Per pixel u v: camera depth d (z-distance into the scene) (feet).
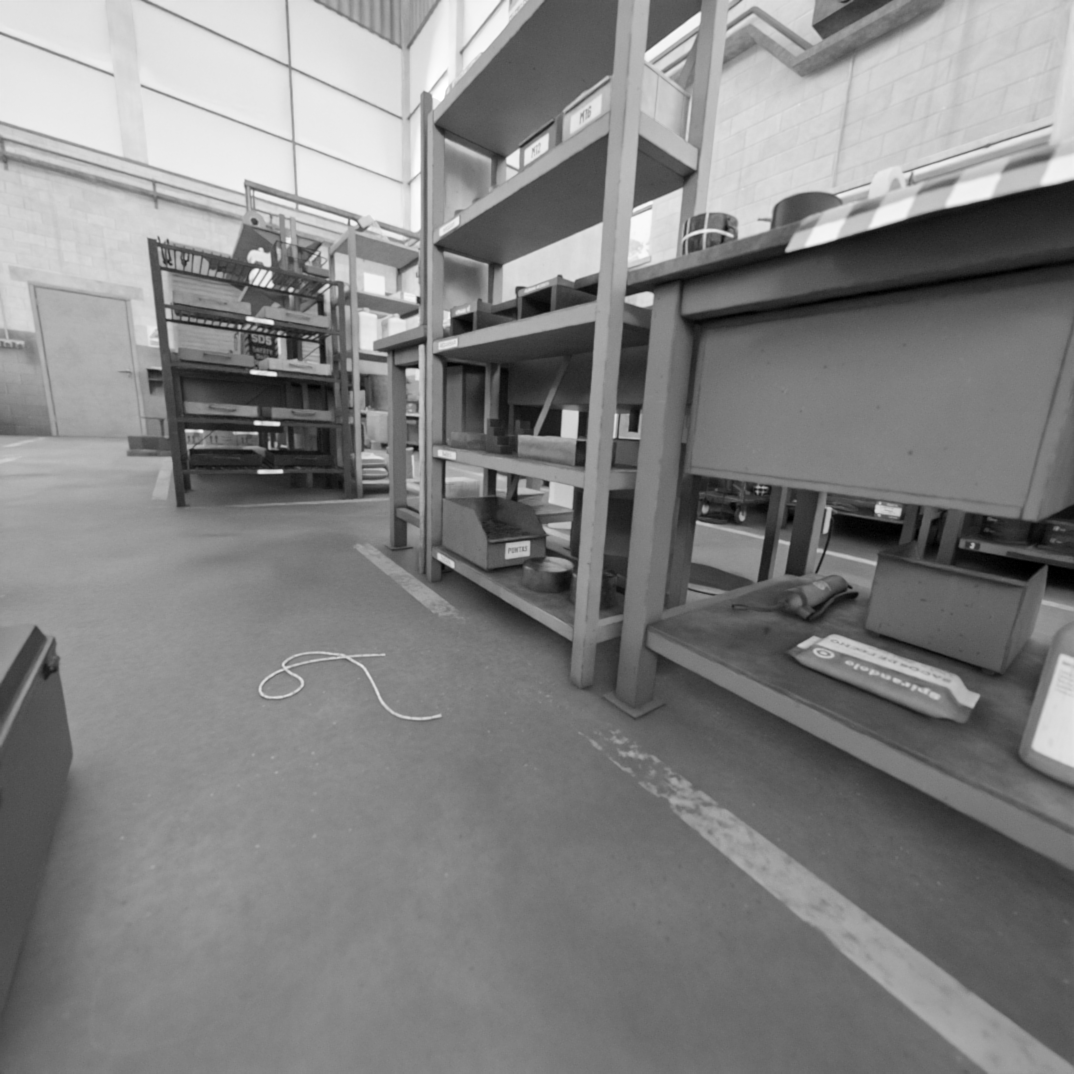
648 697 3.335
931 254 1.819
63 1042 1.418
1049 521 7.203
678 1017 1.572
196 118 23.754
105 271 22.581
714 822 2.376
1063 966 1.804
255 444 17.170
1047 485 1.741
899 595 3.028
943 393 1.953
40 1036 1.429
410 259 11.294
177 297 8.475
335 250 10.666
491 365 5.520
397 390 6.513
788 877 2.099
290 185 26.630
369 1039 1.468
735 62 12.450
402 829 2.224
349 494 10.736
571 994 1.617
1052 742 1.864
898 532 10.435
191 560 5.873
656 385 2.879
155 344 24.166
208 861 2.009
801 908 1.963
